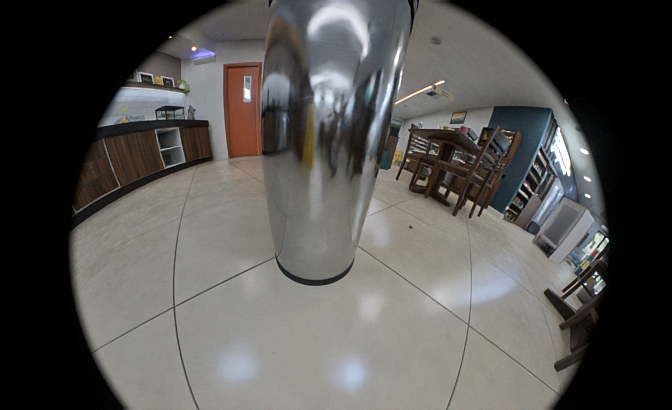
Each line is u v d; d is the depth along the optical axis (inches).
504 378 6.31
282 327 10.37
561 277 26.39
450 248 24.56
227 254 15.31
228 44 33.99
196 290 10.69
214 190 31.98
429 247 23.41
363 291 14.53
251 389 6.23
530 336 9.24
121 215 16.39
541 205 73.07
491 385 6.23
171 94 36.10
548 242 43.61
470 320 12.27
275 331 9.98
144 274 9.43
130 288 7.39
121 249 10.10
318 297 13.25
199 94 52.80
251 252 16.35
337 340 10.27
